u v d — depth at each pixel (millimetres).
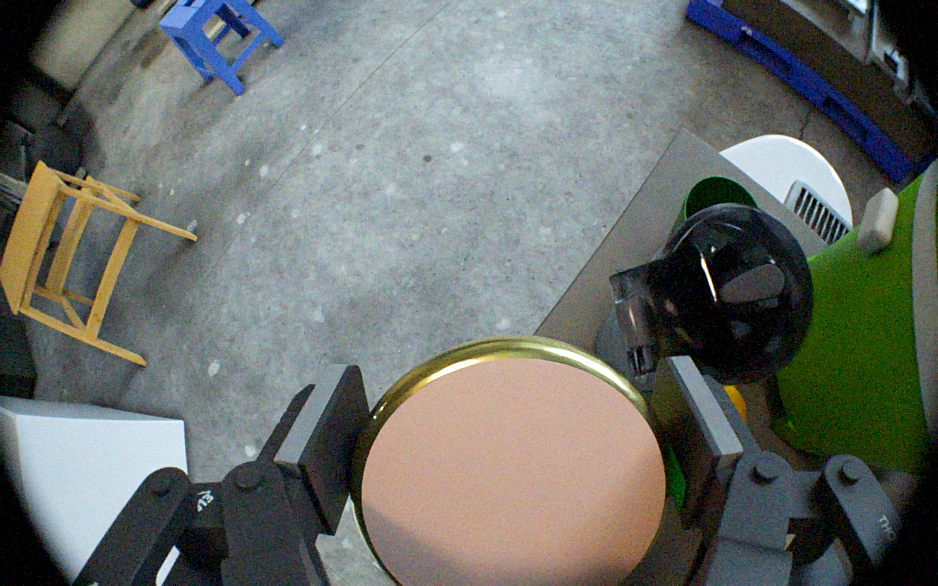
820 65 1034
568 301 421
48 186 883
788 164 767
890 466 176
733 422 78
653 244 418
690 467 76
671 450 87
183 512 59
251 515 59
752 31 1157
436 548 83
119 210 1139
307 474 73
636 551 80
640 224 424
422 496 85
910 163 937
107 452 945
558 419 84
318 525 77
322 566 70
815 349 252
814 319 259
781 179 764
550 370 85
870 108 966
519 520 82
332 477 84
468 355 89
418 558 84
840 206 725
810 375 259
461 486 84
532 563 81
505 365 86
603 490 82
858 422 197
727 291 159
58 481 717
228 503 61
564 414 84
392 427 87
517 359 86
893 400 154
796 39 1035
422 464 85
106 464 928
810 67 1080
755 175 777
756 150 787
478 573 82
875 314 176
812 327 260
